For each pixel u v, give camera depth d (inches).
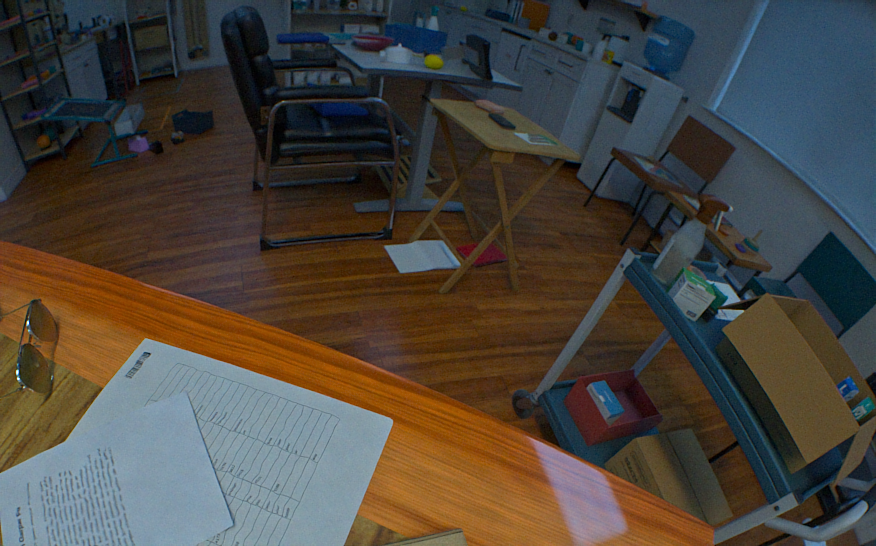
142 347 15.32
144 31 106.61
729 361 24.05
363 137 52.82
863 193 33.06
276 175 78.82
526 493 13.62
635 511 13.62
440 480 13.60
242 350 15.55
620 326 64.02
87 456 12.83
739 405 21.71
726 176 61.57
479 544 12.66
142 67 128.90
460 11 103.64
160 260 62.48
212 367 15.03
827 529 15.89
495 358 56.74
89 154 87.27
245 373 14.99
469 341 57.83
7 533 11.25
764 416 21.95
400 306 60.05
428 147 61.38
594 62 65.32
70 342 15.30
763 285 49.35
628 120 69.64
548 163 97.48
